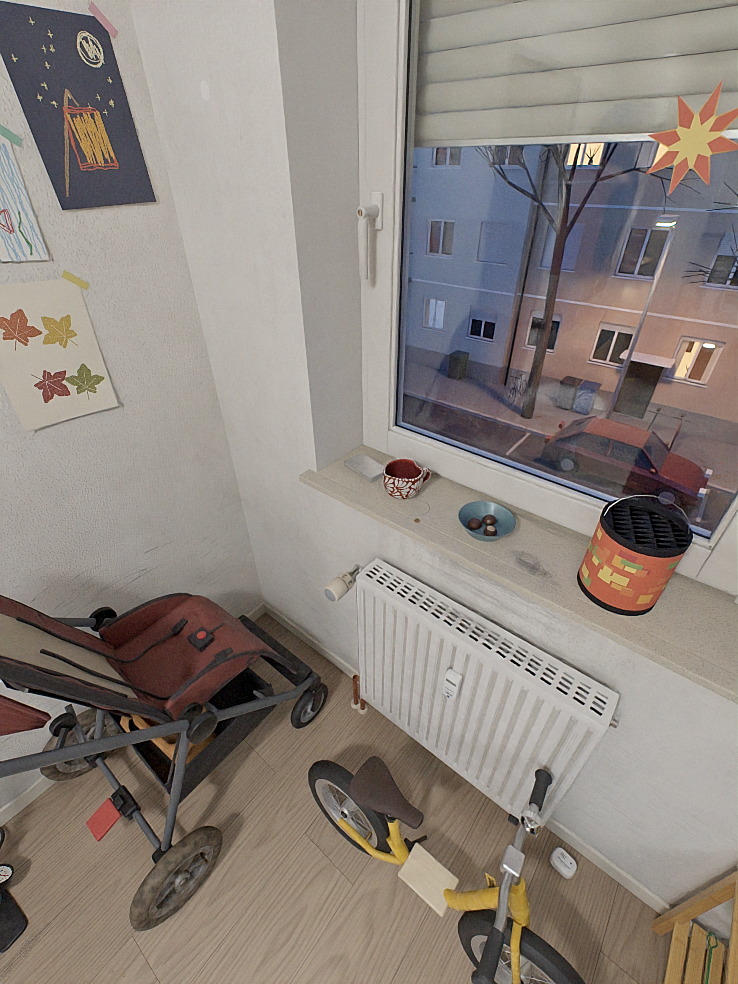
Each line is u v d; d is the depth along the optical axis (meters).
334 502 1.245
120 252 1.022
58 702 1.336
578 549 0.979
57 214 0.909
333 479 1.198
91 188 0.933
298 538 1.478
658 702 0.866
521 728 0.992
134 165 0.977
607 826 1.156
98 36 0.856
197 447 1.384
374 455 1.299
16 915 1.162
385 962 1.102
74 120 0.874
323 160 0.873
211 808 1.367
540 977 1.082
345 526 1.267
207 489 1.477
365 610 1.195
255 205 0.915
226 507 1.573
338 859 1.267
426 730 1.301
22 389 0.969
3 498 1.023
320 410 1.144
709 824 0.932
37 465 1.052
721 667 0.748
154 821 1.340
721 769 0.847
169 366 1.216
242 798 1.389
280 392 1.162
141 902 1.030
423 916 1.170
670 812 0.987
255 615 1.924
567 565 0.939
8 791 1.316
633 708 0.913
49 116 0.844
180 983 1.074
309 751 1.502
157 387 1.211
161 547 1.419
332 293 1.025
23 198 0.857
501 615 1.031
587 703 0.856
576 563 0.944
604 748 1.024
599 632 0.820
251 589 1.854
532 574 0.918
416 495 1.140
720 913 1.040
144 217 1.034
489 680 0.986
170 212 1.074
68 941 1.132
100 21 0.850
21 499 1.053
